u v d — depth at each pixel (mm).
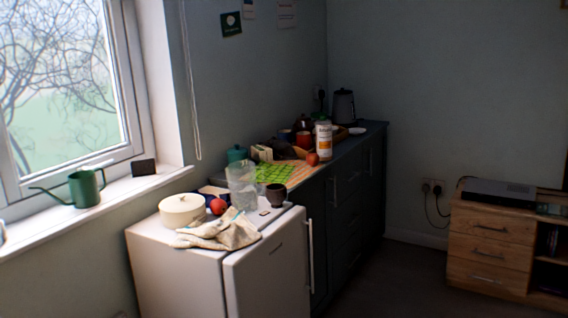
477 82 2609
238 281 1477
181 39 1895
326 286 2419
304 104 2864
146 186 1805
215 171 2196
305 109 2883
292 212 1777
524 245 2325
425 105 2808
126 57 1871
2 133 1484
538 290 2421
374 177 2848
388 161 3051
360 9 2838
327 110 3153
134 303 1853
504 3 2416
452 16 2572
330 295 2461
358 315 2443
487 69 2560
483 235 2423
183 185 2017
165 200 1744
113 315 1766
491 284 2481
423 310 2451
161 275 1666
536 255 2350
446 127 2780
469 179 2599
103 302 1717
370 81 2948
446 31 2613
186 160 2014
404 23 2724
